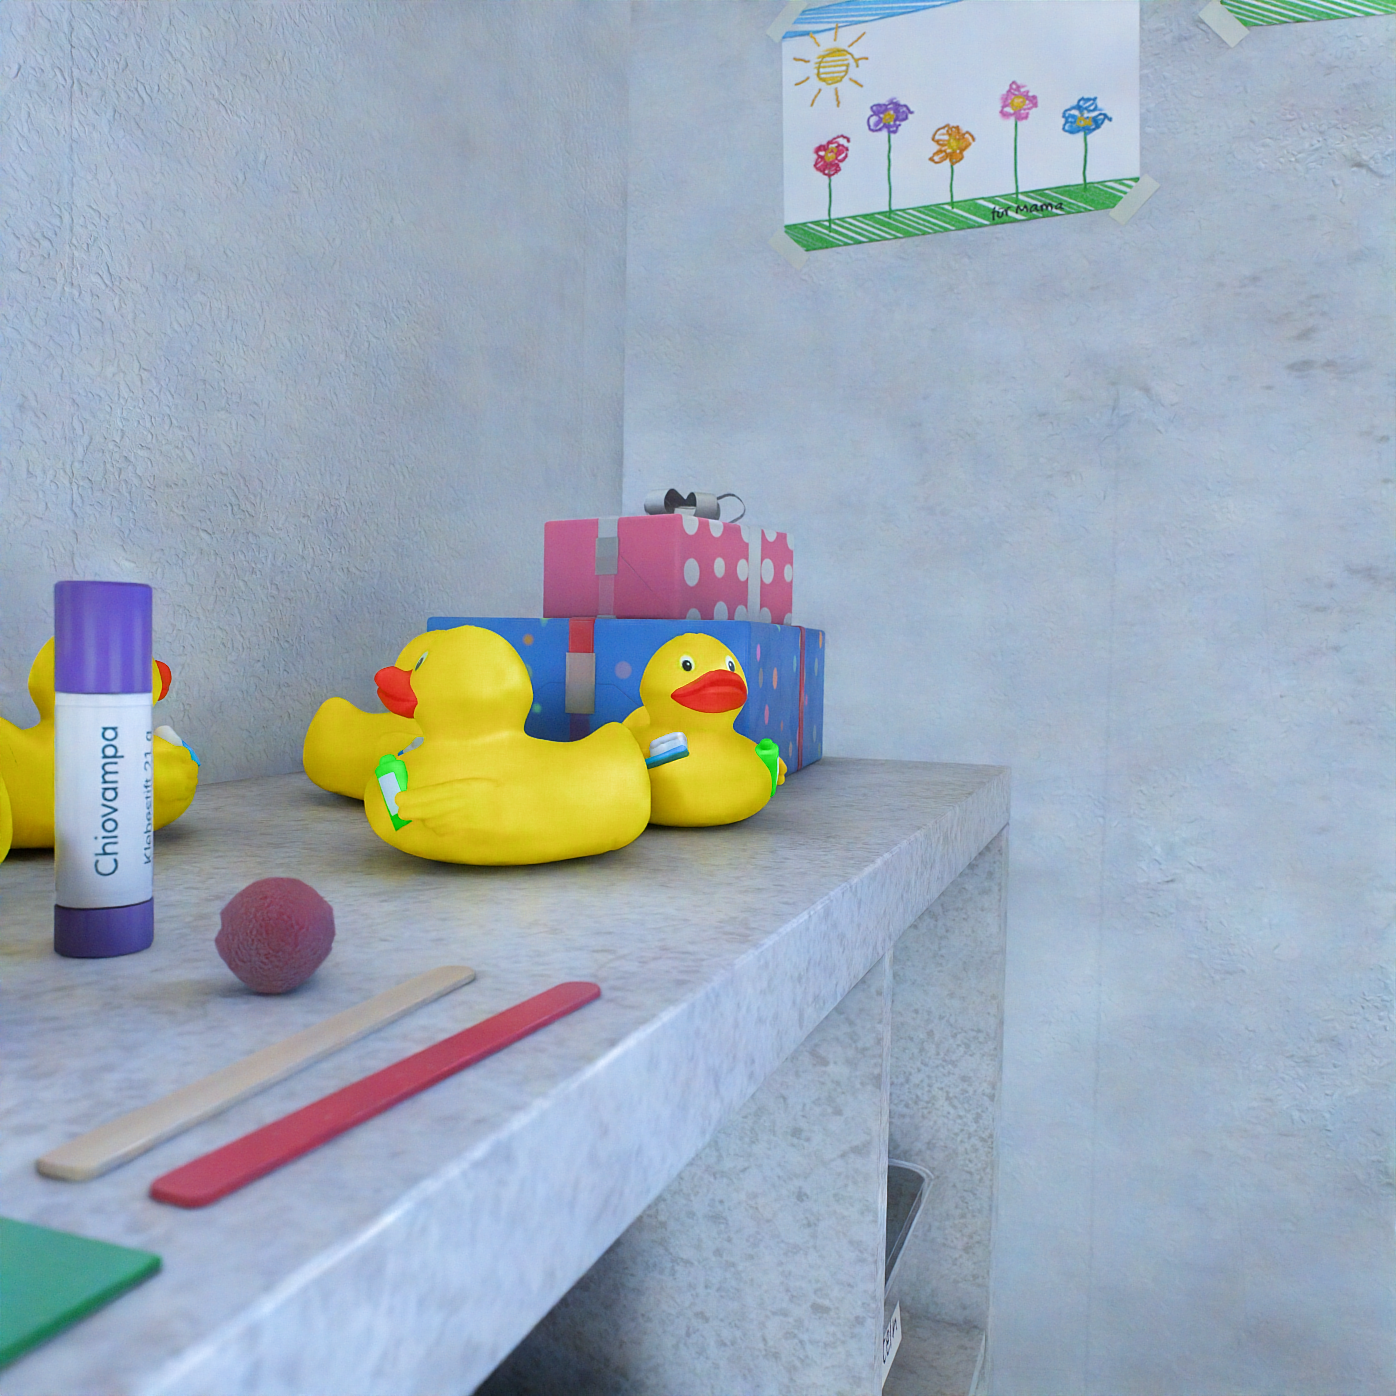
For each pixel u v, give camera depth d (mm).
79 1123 186
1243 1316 967
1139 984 987
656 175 1117
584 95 1040
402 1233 162
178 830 474
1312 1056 943
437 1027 236
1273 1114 954
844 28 1048
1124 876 989
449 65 847
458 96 859
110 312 584
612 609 691
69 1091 200
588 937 312
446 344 855
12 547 539
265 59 677
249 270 671
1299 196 927
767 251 1081
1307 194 925
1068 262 989
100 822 281
